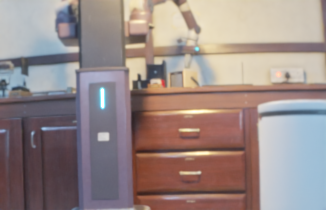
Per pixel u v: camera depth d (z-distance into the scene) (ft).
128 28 8.561
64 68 12.503
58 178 10.183
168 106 9.768
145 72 12.152
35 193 10.291
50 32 12.521
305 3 11.363
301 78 11.334
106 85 8.257
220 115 9.556
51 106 10.184
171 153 9.782
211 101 9.617
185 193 9.824
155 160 9.823
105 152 8.311
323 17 11.228
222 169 9.604
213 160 9.625
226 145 9.578
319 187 6.355
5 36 12.743
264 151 6.770
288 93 9.344
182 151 9.792
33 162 10.264
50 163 10.197
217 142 9.594
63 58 12.420
